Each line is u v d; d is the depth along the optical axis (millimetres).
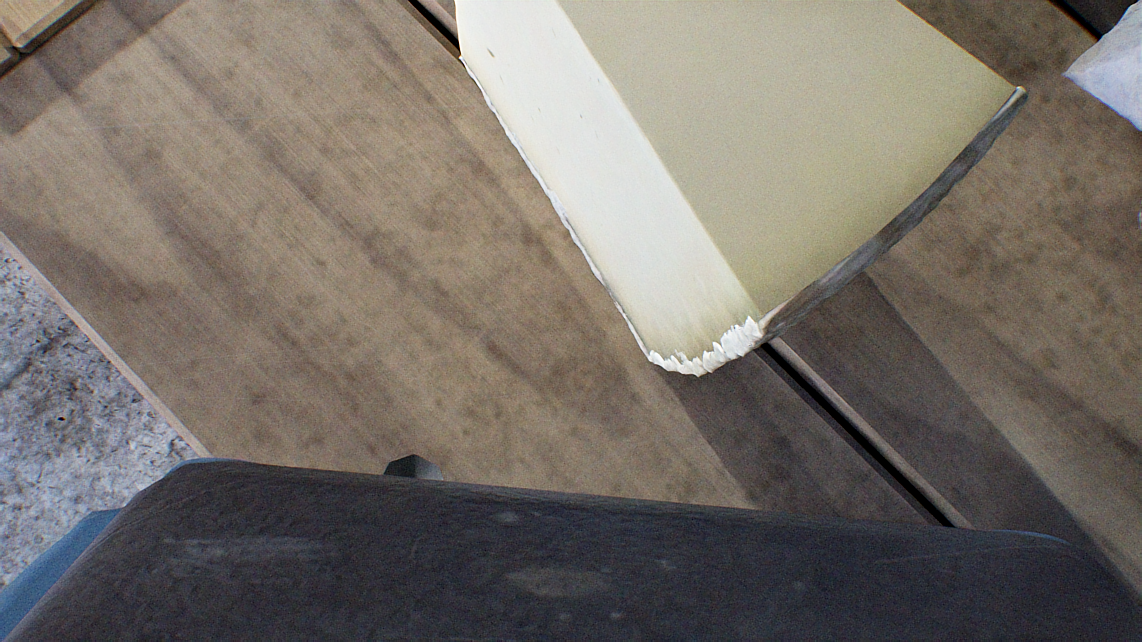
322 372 355
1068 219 361
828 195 234
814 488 350
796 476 350
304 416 353
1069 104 366
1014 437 351
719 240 232
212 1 372
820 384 355
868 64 239
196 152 365
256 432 352
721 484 350
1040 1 371
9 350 1163
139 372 355
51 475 1145
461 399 354
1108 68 332
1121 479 350
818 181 234
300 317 357
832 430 352
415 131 366
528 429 352
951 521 351
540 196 363
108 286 359
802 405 353
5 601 83
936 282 358
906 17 241
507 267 359
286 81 368
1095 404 353
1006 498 349
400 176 364
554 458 351
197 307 358
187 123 366
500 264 360
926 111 238
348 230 361
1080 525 348
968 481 350
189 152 365
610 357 355
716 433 352
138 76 368
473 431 352
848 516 348
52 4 362
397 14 371
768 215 233
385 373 355
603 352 356
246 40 370
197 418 353
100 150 365
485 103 367
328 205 362
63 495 1143
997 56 369
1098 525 348
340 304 358
